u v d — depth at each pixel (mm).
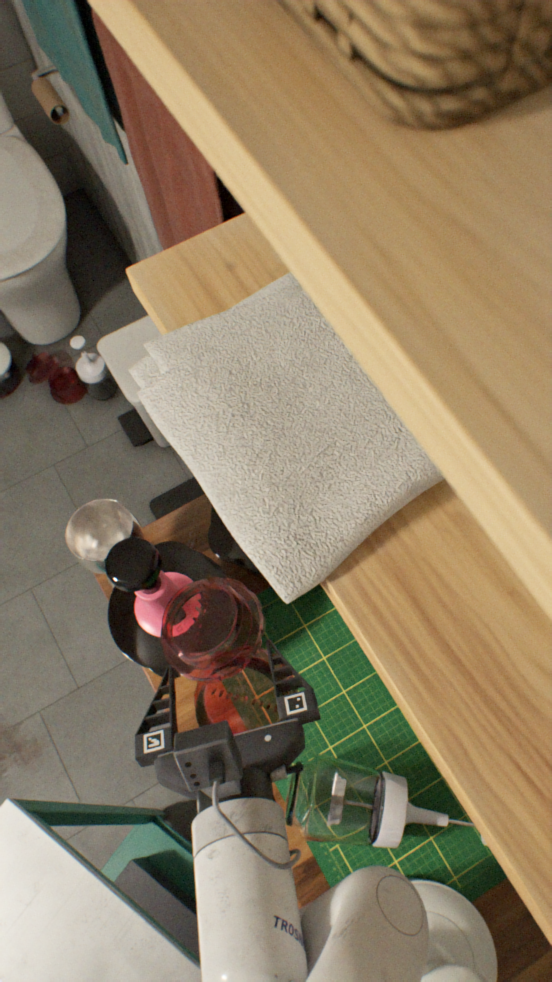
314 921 555
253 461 499
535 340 193
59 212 1813
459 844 877
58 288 2013
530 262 202
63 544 1965
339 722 931
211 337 545
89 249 2340
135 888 1428
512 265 202
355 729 928
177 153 889
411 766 910
